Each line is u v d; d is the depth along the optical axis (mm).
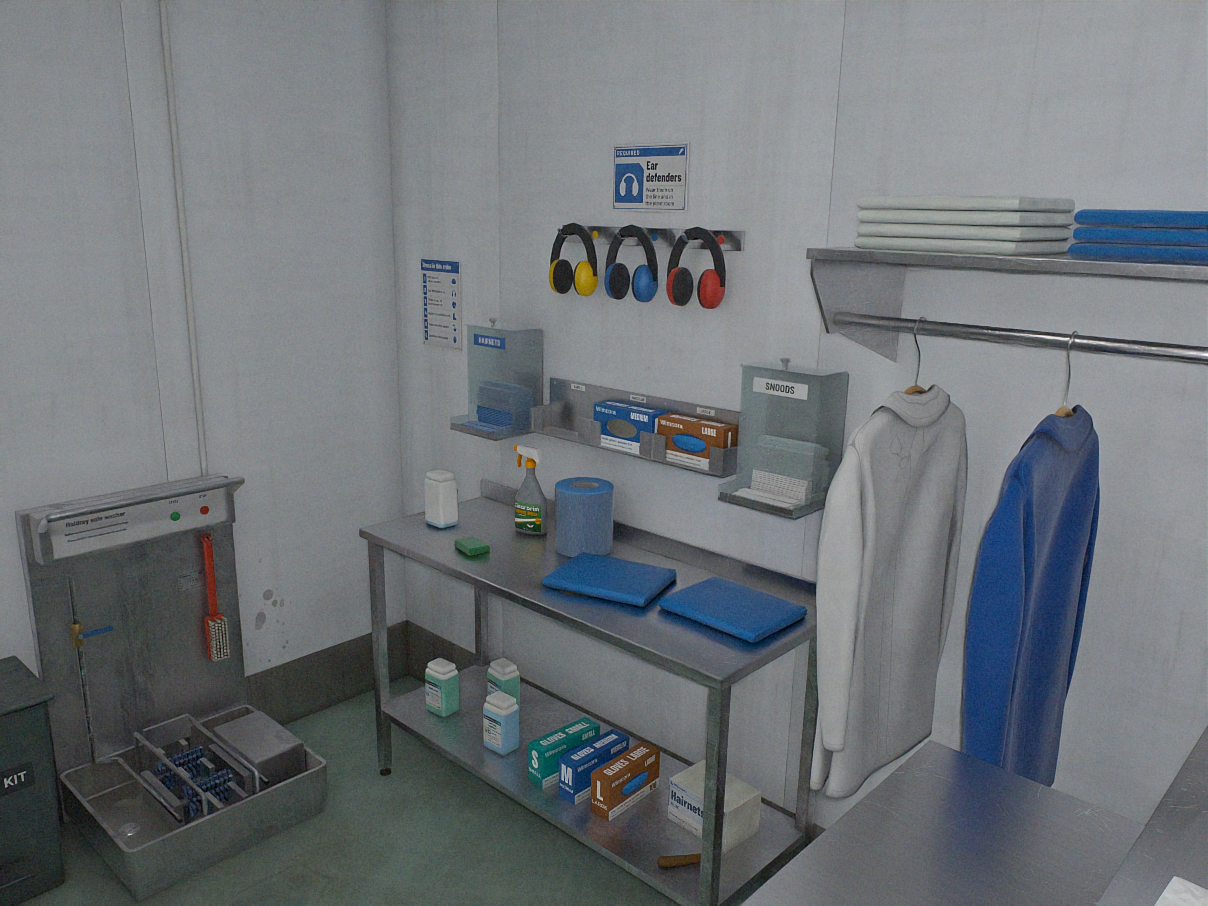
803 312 2310
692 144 2448
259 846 2787
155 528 2835
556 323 2902
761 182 2328
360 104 3201
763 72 2273
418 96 3164
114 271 2733
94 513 2615
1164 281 1776
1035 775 1841
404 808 2976
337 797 3025
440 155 3139
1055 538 1755
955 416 1954
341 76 3132
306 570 3387
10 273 2544
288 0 2956
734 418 2492
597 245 2732
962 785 1353
